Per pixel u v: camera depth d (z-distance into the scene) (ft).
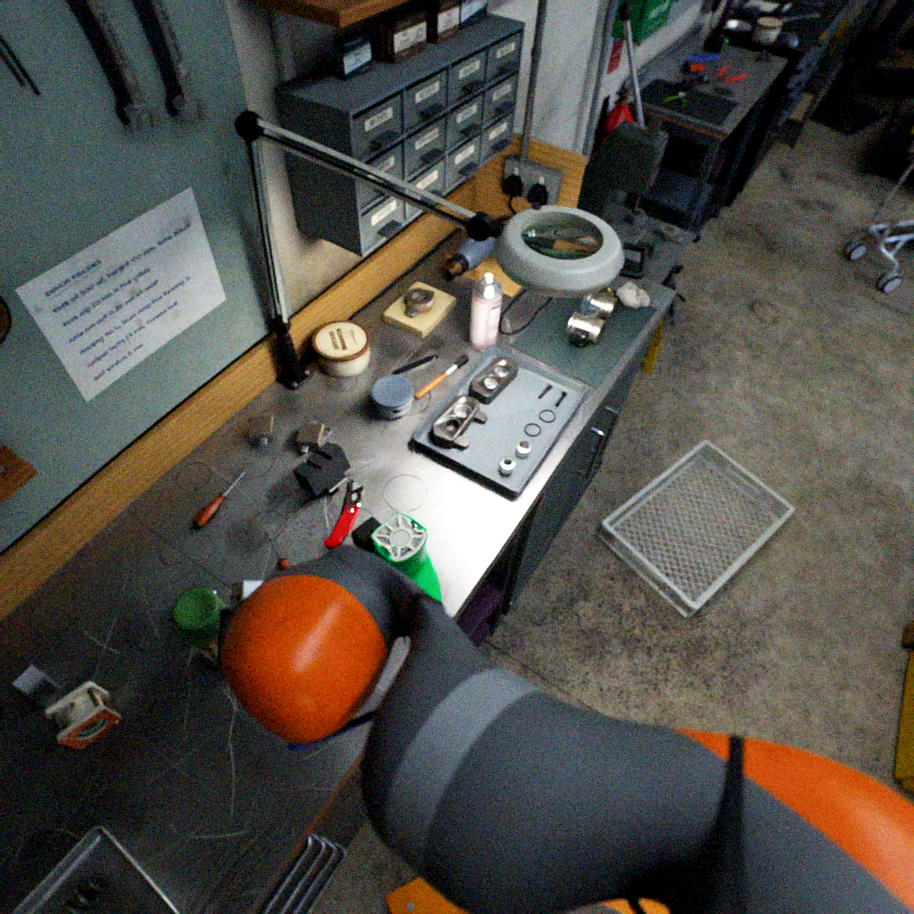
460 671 1.253
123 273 2.820
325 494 3.727
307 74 3.298
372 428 4.059
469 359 4.502
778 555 6.984
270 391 4.213
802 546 7.071
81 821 2.622
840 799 0.915
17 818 2.634
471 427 4.090
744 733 5.768
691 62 8.681
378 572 1.658
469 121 4.242
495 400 4.249
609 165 5.481
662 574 6.445
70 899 2.474
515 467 3.905
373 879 4.918
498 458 3.942
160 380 3.353
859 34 14.588
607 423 5.649
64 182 2.375
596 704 5.891
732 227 11.126
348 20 2.562
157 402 3.411
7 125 2.157
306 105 3.133
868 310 9.885
